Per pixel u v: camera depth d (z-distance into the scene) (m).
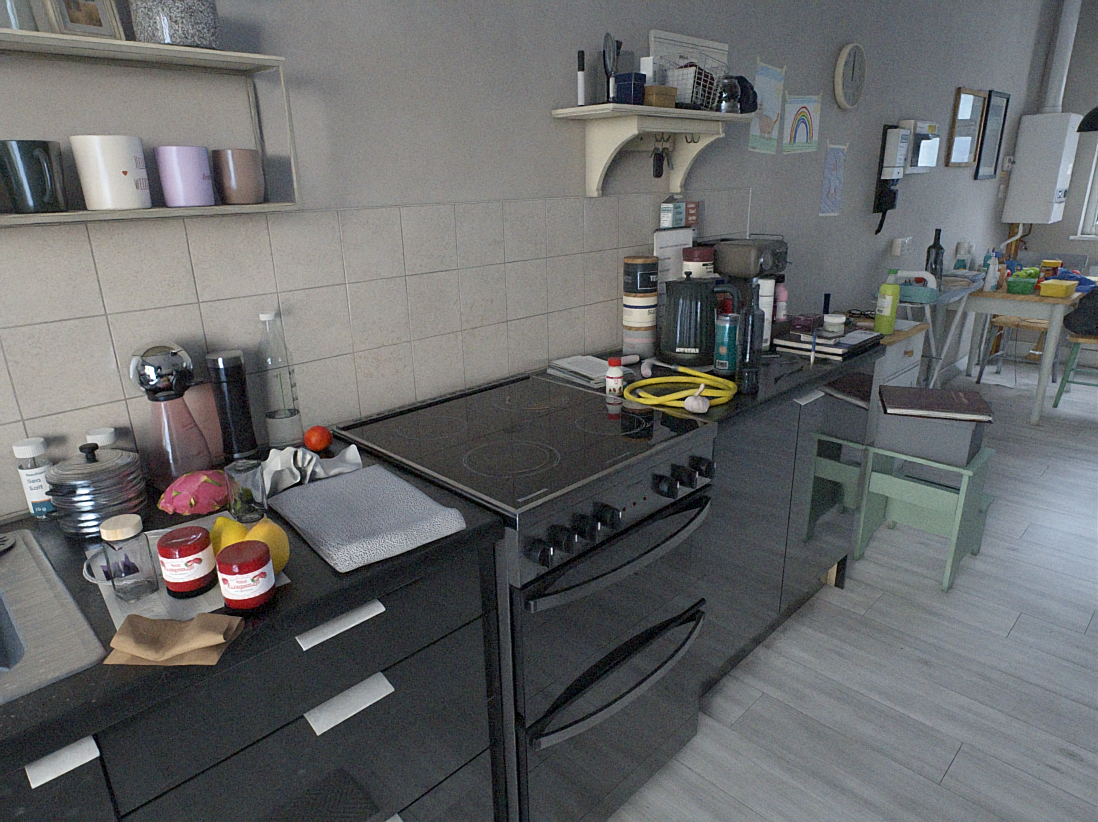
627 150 2.083
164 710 0.845
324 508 1.152
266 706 0.944
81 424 1.225
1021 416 4.251
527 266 1.890
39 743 0.731
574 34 1.840
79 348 1.199
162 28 1.079
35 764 0.738
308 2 1.349
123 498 1.114
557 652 1.427
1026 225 5.353
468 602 1.177
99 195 1.073
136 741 0.829
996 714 1.940
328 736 1.029
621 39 1.966
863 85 3.011
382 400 1.655
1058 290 3.875
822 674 2.110
